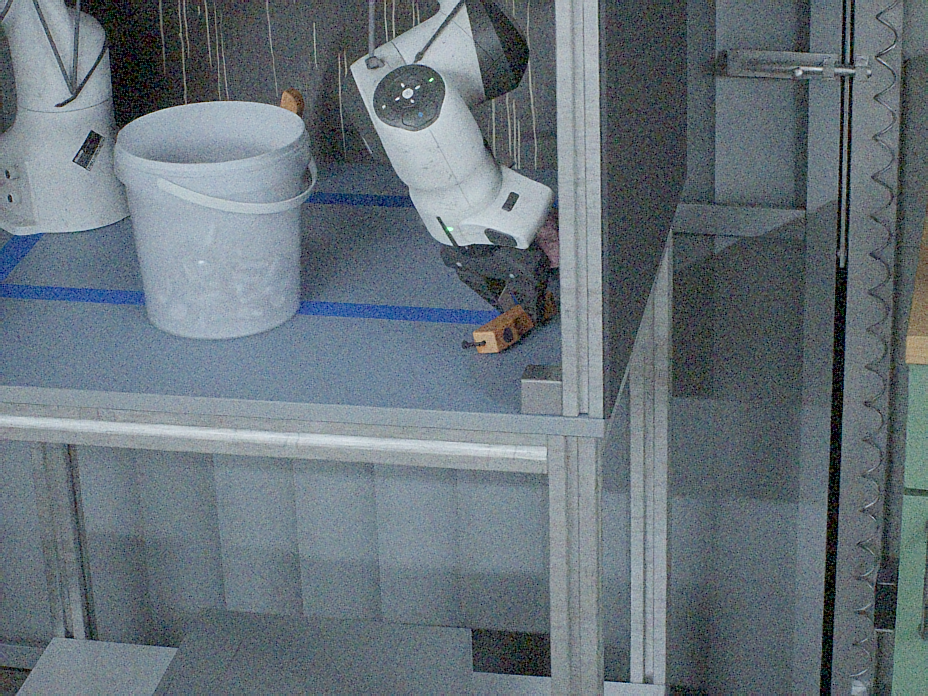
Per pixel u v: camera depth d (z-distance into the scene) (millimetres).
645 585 3097
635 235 2441
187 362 2471
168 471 3465
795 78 2954
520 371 2426
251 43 2944
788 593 3317
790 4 2979
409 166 2269
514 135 2928
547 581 3391
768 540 3293
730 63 2983
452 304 2582
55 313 2596
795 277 3126
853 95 2986
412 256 2706
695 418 3242
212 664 2920
